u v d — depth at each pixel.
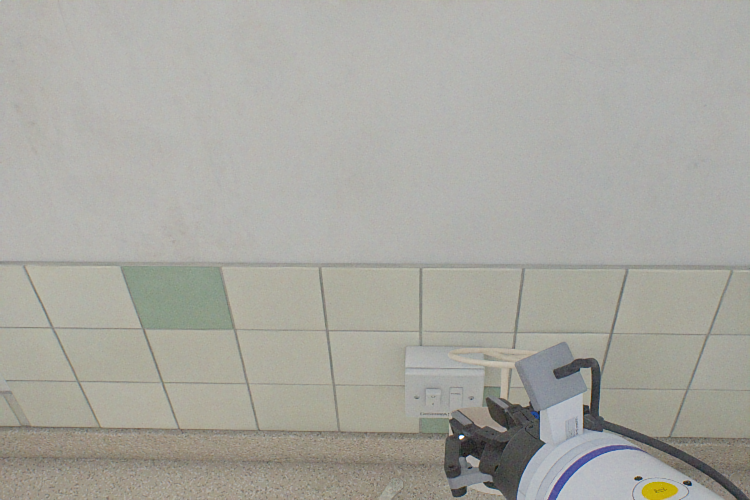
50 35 0.719
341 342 0.985
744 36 0.693
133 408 1.099
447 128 0.771
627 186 0.811
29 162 0.820
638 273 0.883
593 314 0.932
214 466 1.161
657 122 0.757
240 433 1.124
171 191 0.839
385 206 0.842
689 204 0.824
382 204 0.840
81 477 1.157
